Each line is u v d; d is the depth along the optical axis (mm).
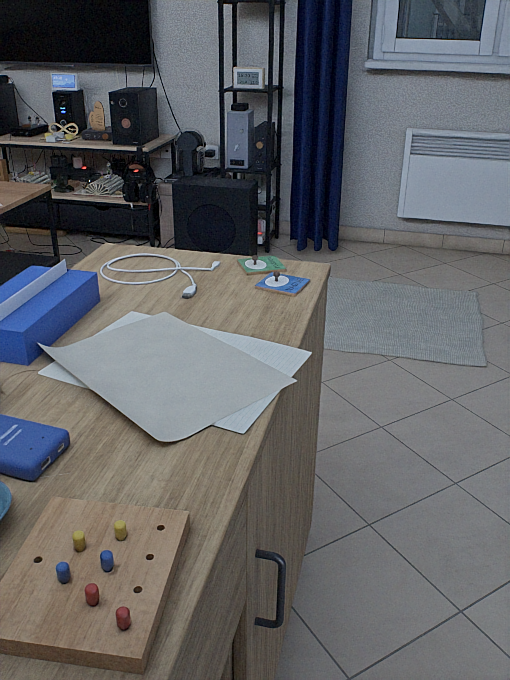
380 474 1792
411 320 2659
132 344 892
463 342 2485
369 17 3061
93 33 3290
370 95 3217
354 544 1558
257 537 764
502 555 1527
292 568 1177
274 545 912
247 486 655
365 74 3179
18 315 861
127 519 567
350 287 2959
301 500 1187
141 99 3152
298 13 2979
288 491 990
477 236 3399
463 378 2257
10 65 3599
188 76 3391
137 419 717
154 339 906
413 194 3285
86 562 523
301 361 856
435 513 1655
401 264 3243
